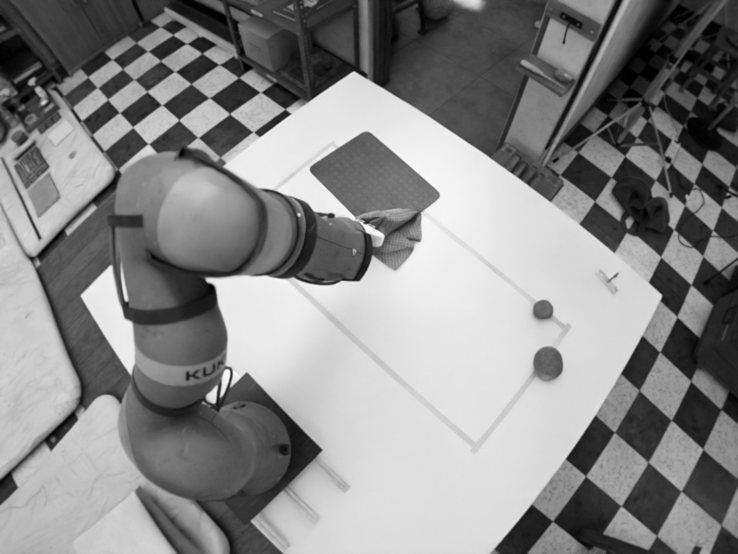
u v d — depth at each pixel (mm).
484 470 963
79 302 1876
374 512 925
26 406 1563
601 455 1591
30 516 1369
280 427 959
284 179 1312
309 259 644
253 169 1330
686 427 1614
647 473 1541
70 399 1600
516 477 953
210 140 2291
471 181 1308
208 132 2318
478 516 916
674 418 1636
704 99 2556
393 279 1172
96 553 1146
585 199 2124
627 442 1607
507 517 911
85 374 1725
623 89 2529
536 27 2788
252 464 665
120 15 2627
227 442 600
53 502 1398
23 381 1612
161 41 2760
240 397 1013
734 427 1598
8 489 1483
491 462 971
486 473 960
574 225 1246
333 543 891
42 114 2359
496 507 923
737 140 2387
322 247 684
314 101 1456
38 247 1948
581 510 1497
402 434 1004
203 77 2534
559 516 1493
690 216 2097
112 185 2179
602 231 2044
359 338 1104
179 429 571
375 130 1394
